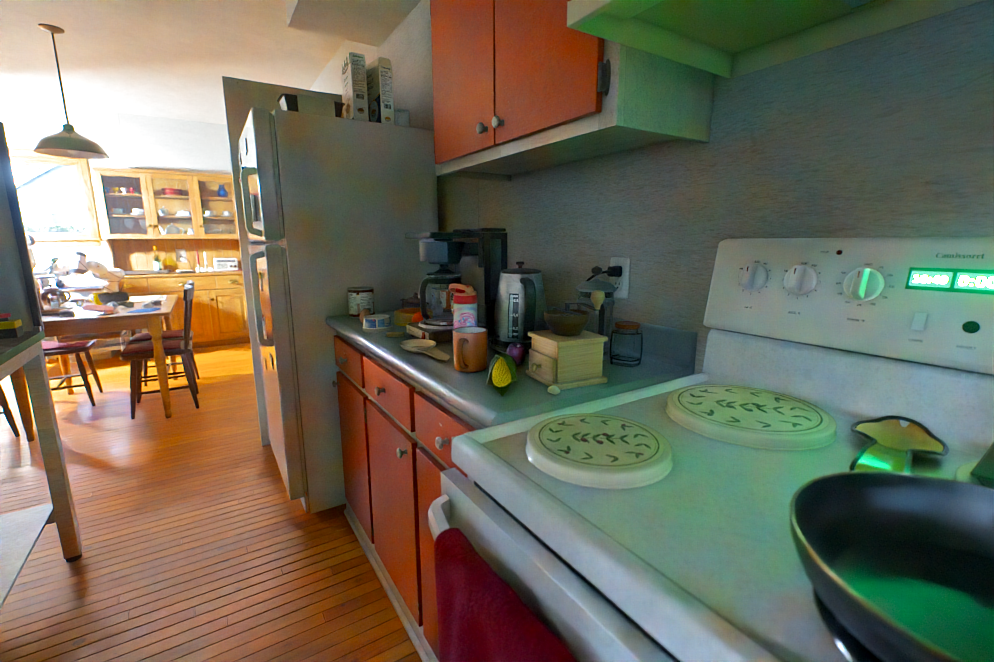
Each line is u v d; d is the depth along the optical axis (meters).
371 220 1.937
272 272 1.765
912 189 0.741
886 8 0.741
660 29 0.831
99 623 1.464
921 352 0.688
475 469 0.627
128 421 3.113
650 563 0.429
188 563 1.735
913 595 0.364
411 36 2.249
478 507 0.595
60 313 2.839
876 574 0.387
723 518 0.498
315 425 1.949
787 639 0.347
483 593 0.487
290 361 1.854
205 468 2.462
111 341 4.469
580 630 0.439
